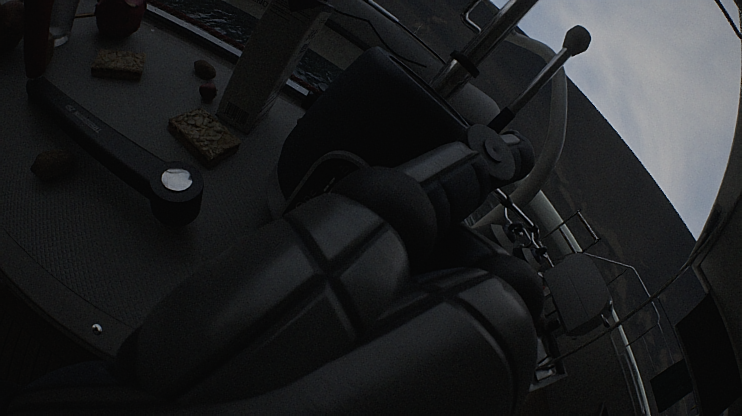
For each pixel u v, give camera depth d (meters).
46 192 0.100
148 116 0.223
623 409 0.899
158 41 0.312
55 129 0.124
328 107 0.180
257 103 0.293
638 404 0.827
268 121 0.373
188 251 0.177
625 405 0.909
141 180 0.140
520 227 0.692
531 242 0.932
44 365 0.224
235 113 0.300
